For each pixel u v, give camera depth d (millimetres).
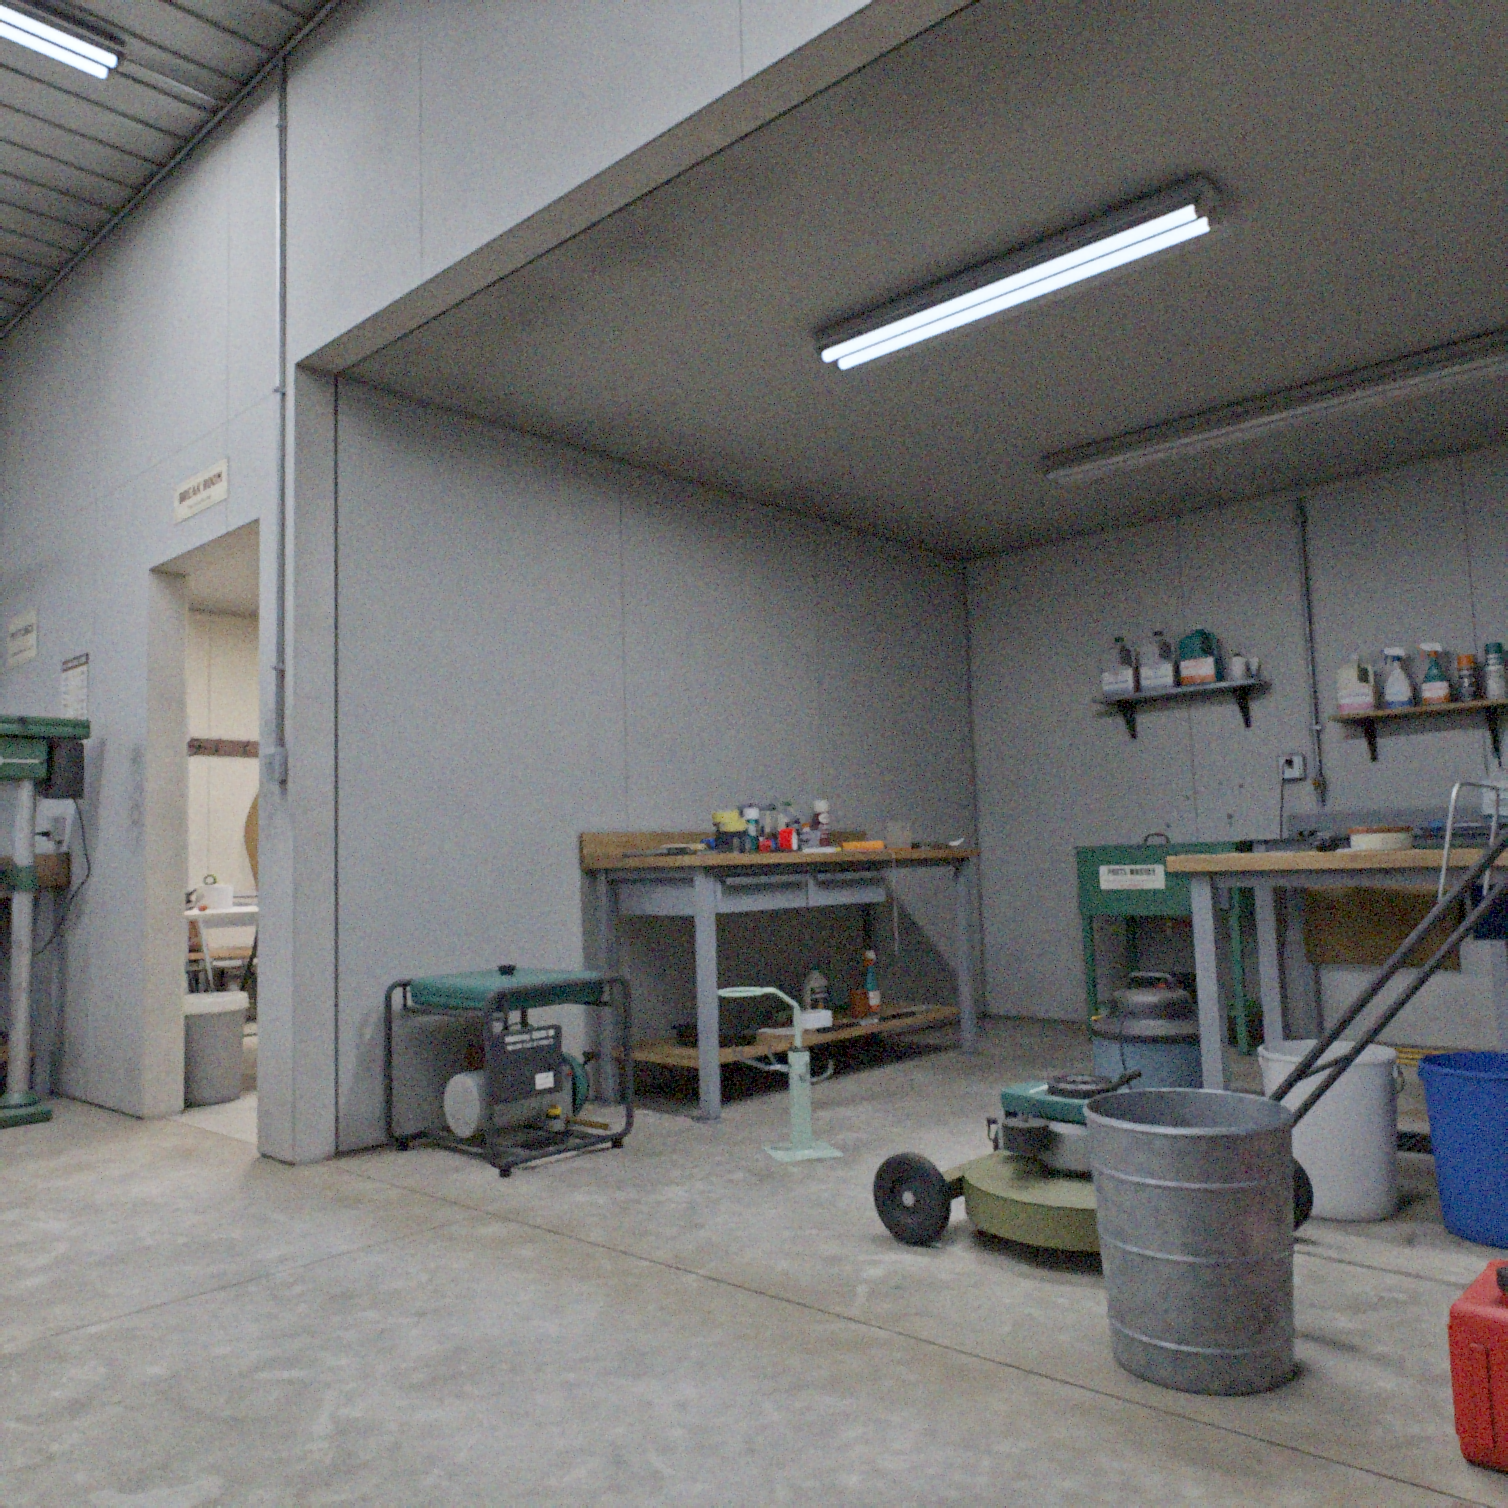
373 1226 2990
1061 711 6267
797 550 5642
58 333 5404
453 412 4283
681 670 5015
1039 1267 2544
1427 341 3955
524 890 4338
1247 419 4483
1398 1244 2618
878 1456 1762
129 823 4598
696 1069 4889
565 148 2934
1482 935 3023
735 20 2553
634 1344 2202
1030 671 6400
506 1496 1682
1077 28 2399
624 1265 2639
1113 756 6061
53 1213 3199
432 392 4119
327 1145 3715
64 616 5188
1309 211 3120
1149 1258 1972
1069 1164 2651
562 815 4493
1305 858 2772
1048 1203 2506
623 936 4662
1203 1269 1930
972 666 6645
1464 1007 4968
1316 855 2756
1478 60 2536
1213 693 5732
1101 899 5493
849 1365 2081
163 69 4079
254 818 7504
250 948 7147
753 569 5401
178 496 4414
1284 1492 1629
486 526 4348
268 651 3880
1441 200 3087
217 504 4191
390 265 3470
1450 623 5065
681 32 2667
